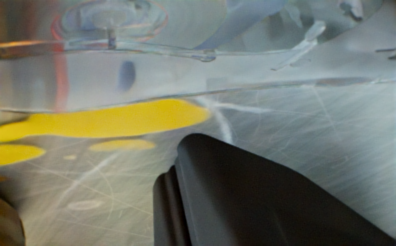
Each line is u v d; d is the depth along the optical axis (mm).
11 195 203
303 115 170
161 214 61
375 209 299
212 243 52
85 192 211
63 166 183
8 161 172
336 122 179
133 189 215
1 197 204
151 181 209
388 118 181
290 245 52
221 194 54
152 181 209
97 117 151
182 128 168
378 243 60
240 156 63
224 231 51
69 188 204
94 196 217
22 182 192
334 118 175
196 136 62
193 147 61
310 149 199
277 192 59
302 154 203
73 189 206
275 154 199
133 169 195
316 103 163
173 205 61
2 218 196
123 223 259
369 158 217
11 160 171
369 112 174
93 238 278
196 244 55
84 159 180
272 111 164
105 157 181
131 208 238
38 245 277
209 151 60
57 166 183
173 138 174
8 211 204
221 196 54
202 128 170
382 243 61
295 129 180
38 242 271
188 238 58
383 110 174
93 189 209
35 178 190
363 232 61
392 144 205
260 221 52
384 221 332
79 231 262
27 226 243
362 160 218
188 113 157
